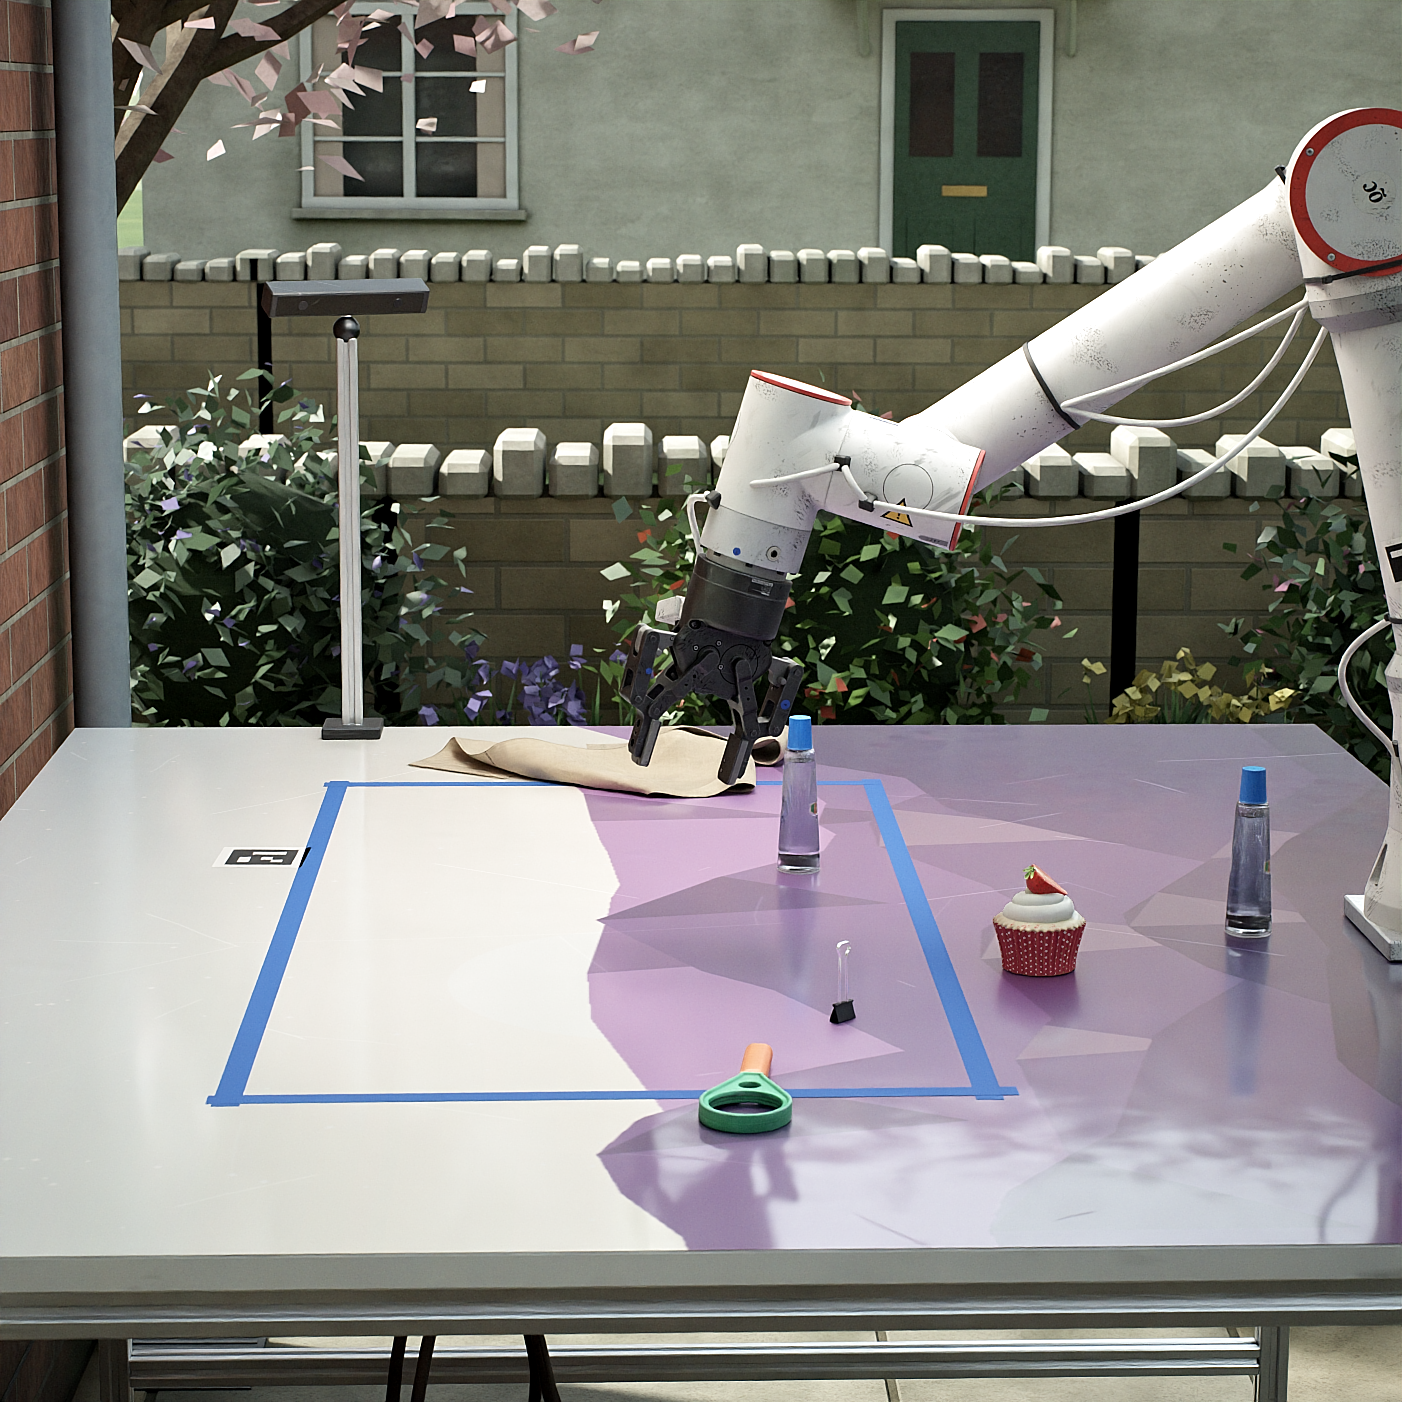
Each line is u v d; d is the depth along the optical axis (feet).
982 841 9.365
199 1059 7.196
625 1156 6.544
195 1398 12.764
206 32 21.346
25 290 11.907
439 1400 12.755
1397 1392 12.875
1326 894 8.751
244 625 22.826
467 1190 6.335
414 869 8.993
